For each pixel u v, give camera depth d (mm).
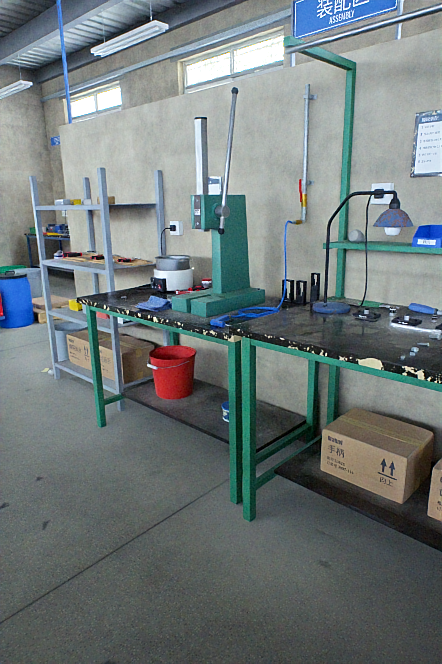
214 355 2924
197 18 5891
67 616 1506
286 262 2390
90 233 3564
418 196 1872
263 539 1834
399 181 1912
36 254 9419
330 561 1716
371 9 1890
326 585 1609
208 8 5686
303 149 2140
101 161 3327
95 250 3629
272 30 5295
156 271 2672
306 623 1465
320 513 1981
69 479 2262
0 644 1414
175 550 1785
